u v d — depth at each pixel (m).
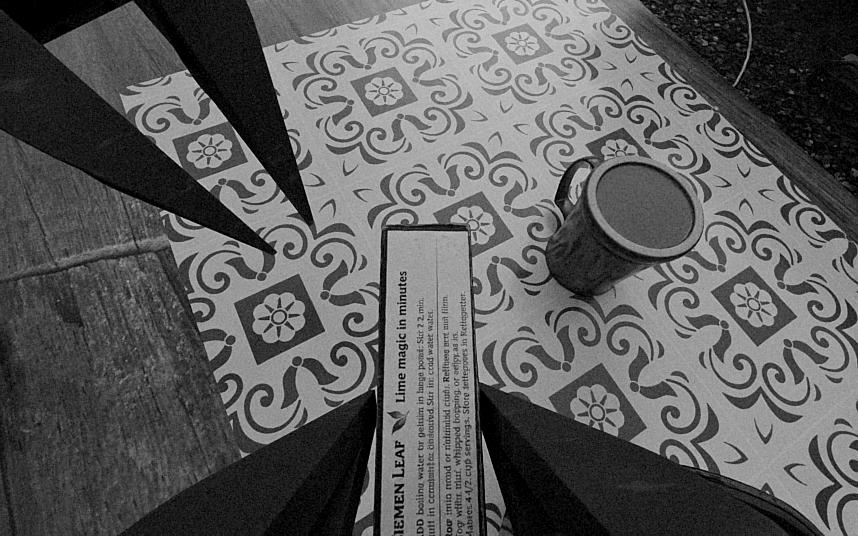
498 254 0.380
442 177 0.412
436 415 0.095
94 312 0.330
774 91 1.864
